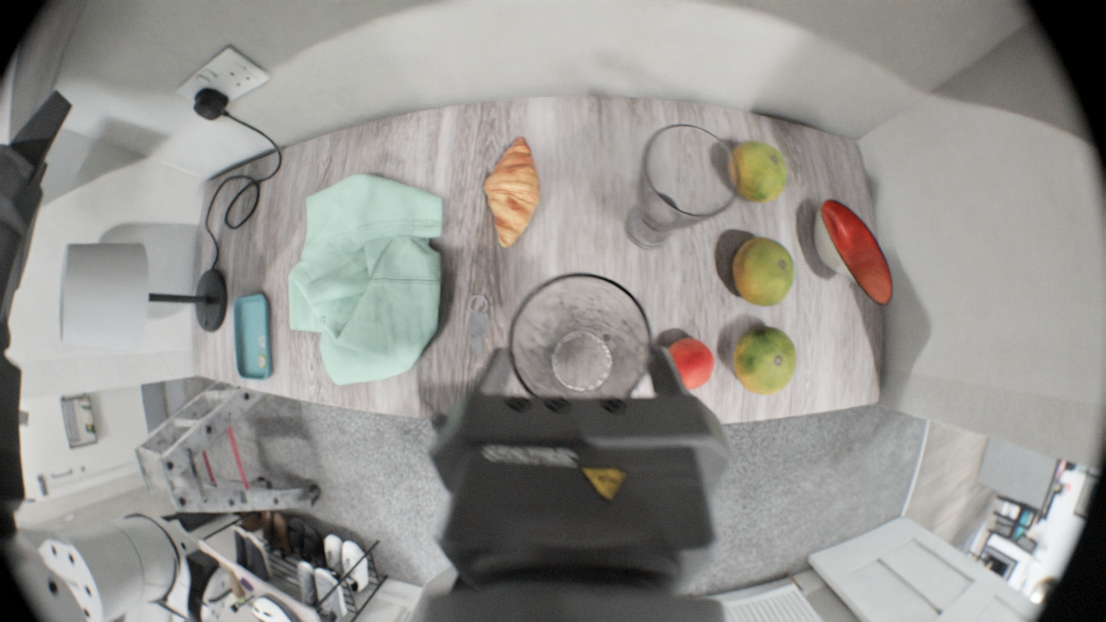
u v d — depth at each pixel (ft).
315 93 1.087
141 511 2.871
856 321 1.109
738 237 1.183
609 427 0.361
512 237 1.218
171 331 1.359
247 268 1.436
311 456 4.325
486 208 1.288
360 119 1.386
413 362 1.276
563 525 0.263
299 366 1.383
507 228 1.196
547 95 1.324
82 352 0.617
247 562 2.981
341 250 1.329
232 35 0.561
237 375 1.444
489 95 1.317
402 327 1.231
